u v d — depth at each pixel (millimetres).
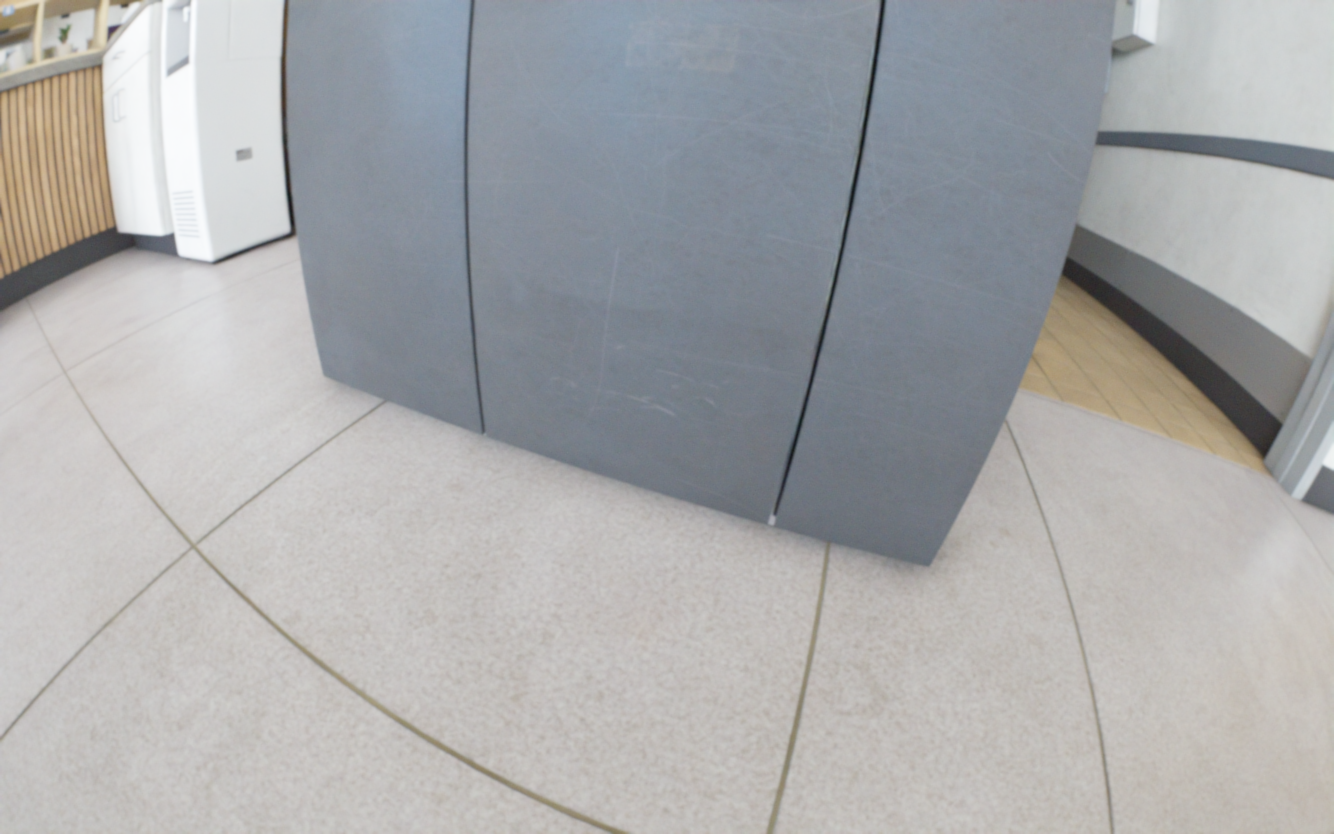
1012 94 233
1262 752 192
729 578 414
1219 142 892
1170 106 1159
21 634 164
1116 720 275
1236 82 745
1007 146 250
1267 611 340
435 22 318
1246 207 814
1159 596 391
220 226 1015
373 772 229
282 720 237
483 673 310
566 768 261
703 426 422
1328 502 526
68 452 365
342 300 501
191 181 903
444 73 339
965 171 268
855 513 414
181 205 967
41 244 865
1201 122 983
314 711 251
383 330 498
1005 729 287
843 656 352
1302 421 567
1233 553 442
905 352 337
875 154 283
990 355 316
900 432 367
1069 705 297
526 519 446
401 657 306
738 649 354
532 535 430
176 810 148
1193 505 541
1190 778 206
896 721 302
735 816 244
